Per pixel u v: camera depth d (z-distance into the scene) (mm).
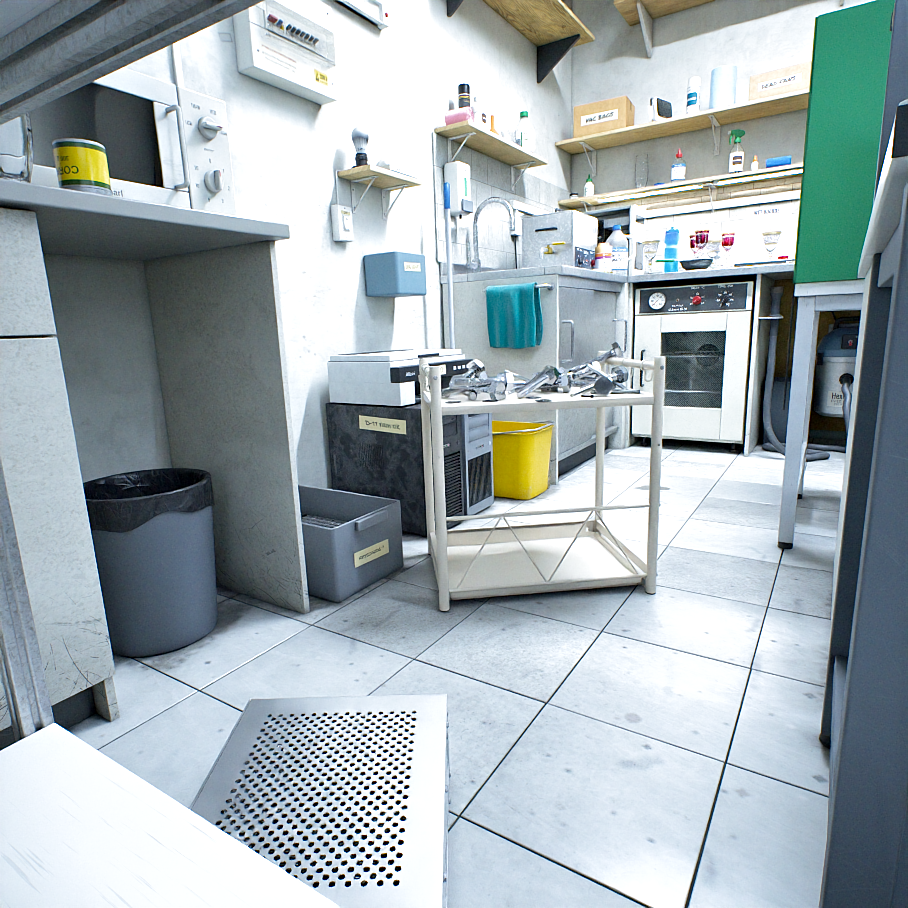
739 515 2074
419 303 2551
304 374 2039
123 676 1223
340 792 700
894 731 393
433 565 1708
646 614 1400
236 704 1117
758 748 952
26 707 690
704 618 1371
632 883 732
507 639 1312
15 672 677
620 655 1232
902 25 743
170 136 1172
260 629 1397
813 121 1511
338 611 1472
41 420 924
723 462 2841
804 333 1626
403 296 2343
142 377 1567
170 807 580
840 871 430
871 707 398
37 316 908
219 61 1673
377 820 658
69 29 396
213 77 1662
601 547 1763
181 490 1255
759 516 2056
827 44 1466
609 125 3361
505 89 2996
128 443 1551
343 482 2120
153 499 1215
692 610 1411
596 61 3551
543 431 2345
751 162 3230
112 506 1192
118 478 1414
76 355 1427
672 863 757
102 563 1233
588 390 1467
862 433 836
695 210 3392
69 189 907
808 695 1080
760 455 2957
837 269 1546
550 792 879
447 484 1996
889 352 356
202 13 347
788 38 3038
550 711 1062
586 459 2977
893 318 352
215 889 492
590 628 1347
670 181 3464
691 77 3117
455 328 2666
